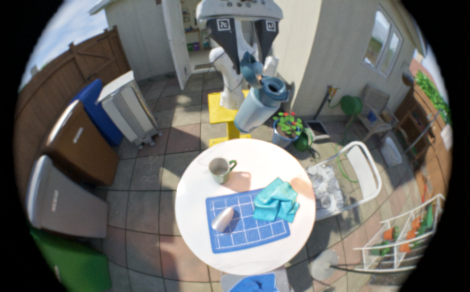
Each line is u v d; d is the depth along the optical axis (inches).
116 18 41.74
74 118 21.91
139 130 46.80
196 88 90.80
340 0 13.74
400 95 46.93
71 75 25.56
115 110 34.30
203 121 68.58
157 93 90.52
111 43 50.96
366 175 19.80
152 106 79.71
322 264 25.15
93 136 33.75
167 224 37.93
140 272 24.15
